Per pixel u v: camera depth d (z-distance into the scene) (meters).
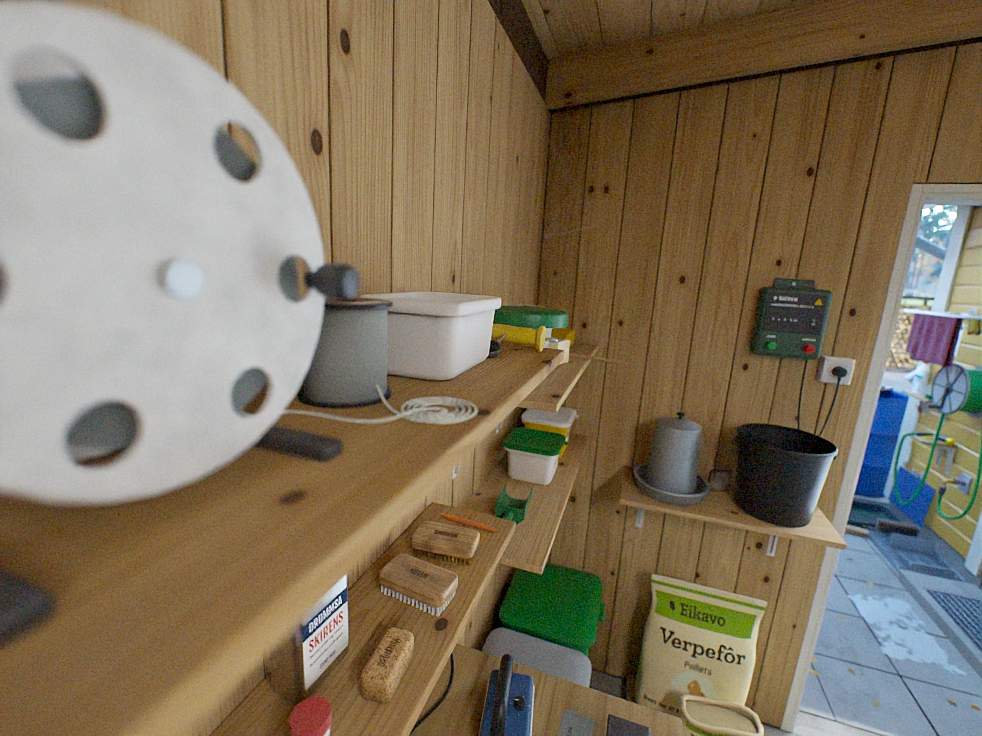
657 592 1.671
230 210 0.234
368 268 0.659
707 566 1.730
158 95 0.193
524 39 1.243
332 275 0.274
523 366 0.655
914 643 2.214
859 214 1.375
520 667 0.985
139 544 0.206
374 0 0.597
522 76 1.248
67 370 0.174
